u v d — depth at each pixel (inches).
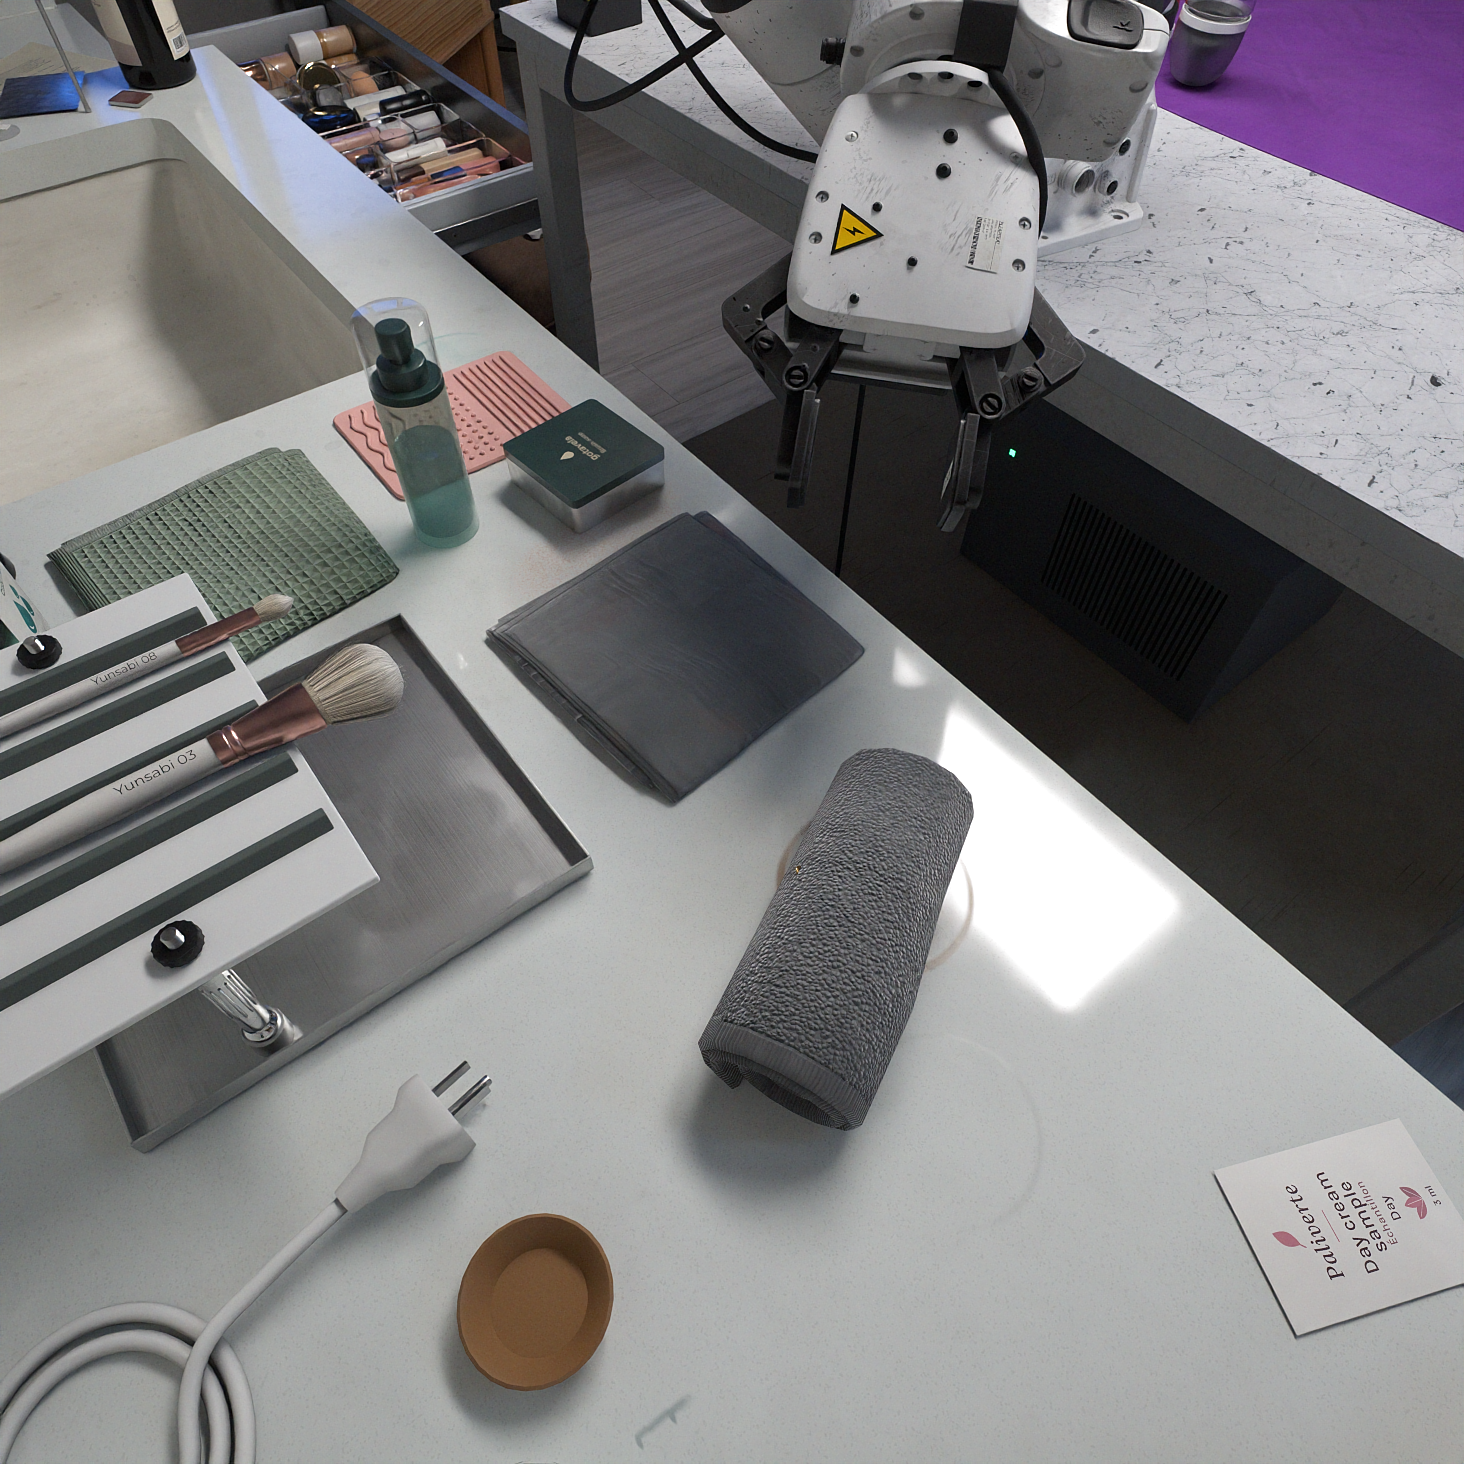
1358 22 43.36
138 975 12.95
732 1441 12.93
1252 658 53.22
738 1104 15.50
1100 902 17.65
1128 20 15.48
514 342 27.98
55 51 55.25
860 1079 14.38
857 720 20.05
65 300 38.64
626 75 39.38
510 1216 14.51
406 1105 14.41
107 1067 15.39
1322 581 51.69
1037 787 19.11
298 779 14.83
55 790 14.65
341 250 30.92
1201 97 38.50
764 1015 14.43
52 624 21.41
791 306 15.94
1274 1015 16.44
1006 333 15.61
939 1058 15.96
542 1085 15.64
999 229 15.62
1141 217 32.11
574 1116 15.36
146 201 38.30
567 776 19.16
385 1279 14.01
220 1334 13.16
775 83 20.31
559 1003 16.45
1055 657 56.77
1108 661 56.32
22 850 13.59
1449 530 23.76
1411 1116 15.48
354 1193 13.98
